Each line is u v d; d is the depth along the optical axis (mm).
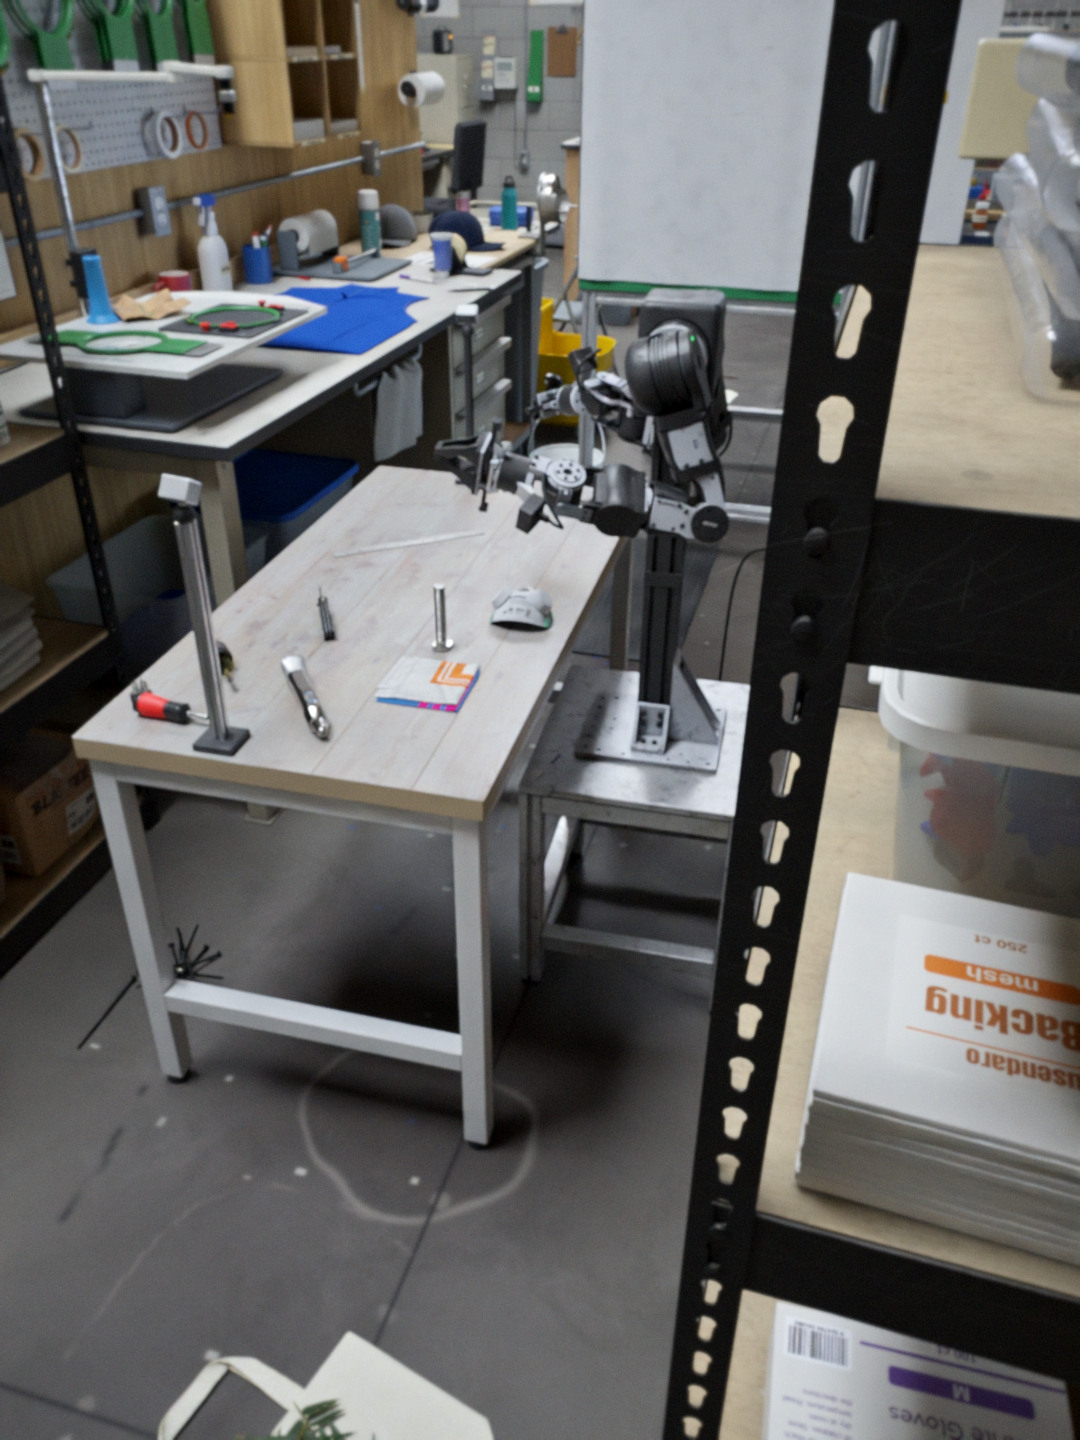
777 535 449
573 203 6965
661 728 2066
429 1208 1807
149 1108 1969
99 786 1685
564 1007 2174
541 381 4967
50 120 2442
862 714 1136
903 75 363
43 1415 1545
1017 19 7902
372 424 2949
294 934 2342
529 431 4663
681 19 3132
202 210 3118
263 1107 1972
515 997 2195
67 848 2437
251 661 1830
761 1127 618
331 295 3264
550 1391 1572
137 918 1814
